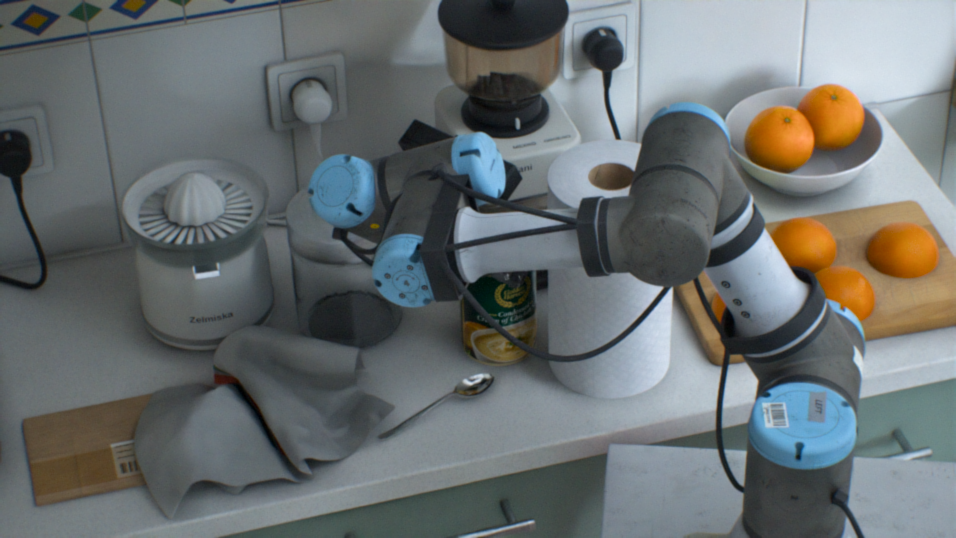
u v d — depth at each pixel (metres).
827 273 2.197
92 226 2.326
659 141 1.769
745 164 2.354
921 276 2.244
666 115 1.798
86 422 2.117
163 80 2.239
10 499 2.040
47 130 2.229
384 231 1.827
